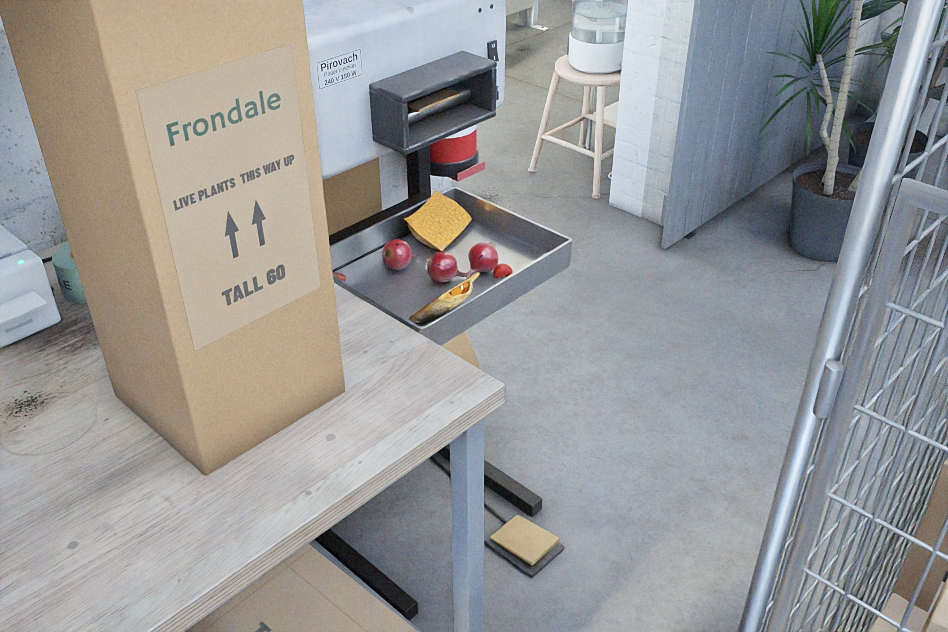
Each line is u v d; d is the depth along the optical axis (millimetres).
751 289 3045
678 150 3014
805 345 2793
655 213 3388
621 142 3358
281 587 1681
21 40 916
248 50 904
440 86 1471
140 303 1001
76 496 1075
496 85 1572
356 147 1500
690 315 2924
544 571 2098
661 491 2300
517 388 2630
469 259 1713
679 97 3100
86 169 943
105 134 869
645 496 2287
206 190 934
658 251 3244
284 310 1084
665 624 1981
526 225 1799
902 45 583
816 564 2112
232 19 877
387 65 1477
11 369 1270
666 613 2004
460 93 1592
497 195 3589
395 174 2160
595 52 3368
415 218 1803
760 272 3130
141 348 1063
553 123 4156
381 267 1752
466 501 1339
